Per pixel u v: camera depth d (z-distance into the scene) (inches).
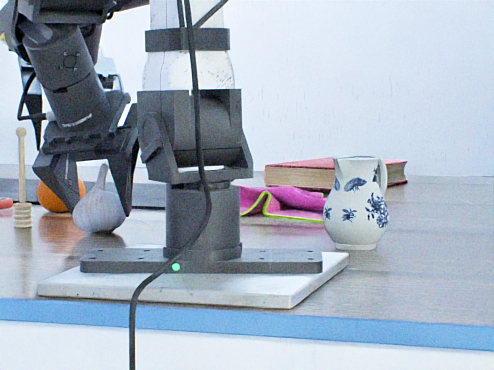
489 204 62.81
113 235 52.76
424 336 36.01
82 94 50.72
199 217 41.12
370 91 77.92
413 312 37.27
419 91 76.86
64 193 52.85
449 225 55.44
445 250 48.62
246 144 42.70
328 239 51.47
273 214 58.54
